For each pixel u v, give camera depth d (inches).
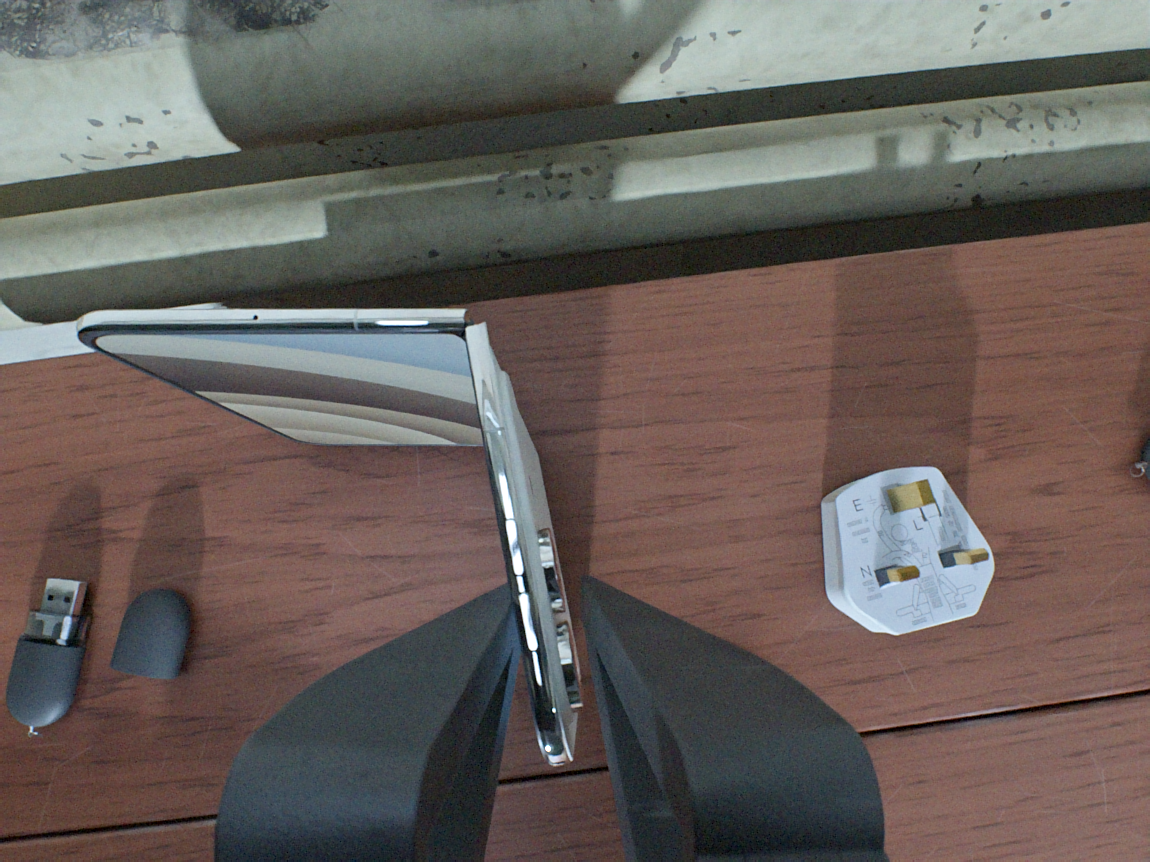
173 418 9.94
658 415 9.84
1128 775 8.74
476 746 4.26
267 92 7.34
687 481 9.64
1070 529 9.42
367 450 9.80
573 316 10.17
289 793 2.52
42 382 10.08
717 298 10.19
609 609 4.56
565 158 11.03
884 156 10.98
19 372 10.12
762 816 2.56
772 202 11.20
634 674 3.54
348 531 9.56
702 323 10.11
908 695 9.01
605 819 8.74
